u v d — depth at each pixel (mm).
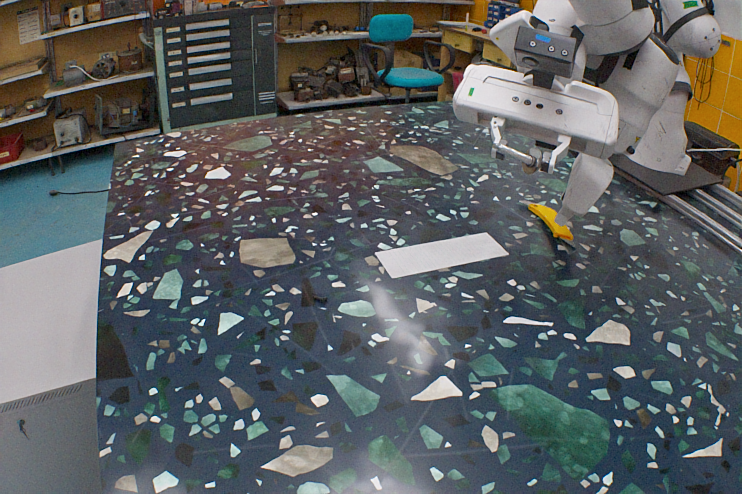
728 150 1756
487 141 1152
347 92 3845
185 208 828
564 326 601
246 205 842
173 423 453
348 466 428
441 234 781
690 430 446
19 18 2676
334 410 485
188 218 799
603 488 398
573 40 477
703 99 2165
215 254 712
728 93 2005
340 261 709
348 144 1094
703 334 581
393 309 624
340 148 1073
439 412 486
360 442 452
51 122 3202
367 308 624
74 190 2802
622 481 402
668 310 627
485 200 887
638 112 623
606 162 716
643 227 831
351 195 883
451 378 527
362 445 449
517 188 938
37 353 966
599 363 543
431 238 770
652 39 576
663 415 468
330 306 624
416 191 906
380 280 674
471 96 574
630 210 887
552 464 427
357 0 3423
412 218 821
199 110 3081
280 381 514
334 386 512
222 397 489
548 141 563
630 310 628
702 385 501
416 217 824
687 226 846
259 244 739
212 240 744
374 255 725
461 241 764
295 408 484
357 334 583
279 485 405
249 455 431
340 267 697
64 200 2685
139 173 953
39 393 869
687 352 552
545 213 827
